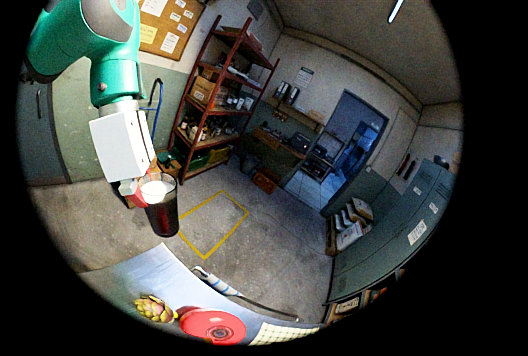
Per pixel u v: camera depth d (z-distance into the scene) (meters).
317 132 1.986
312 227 1.518
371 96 1.483
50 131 0.291
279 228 1.387
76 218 0.315
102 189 0.771
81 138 0.597
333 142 3.236
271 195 2.001
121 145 0.121
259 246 1.060
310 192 2.500
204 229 1.059
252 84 1.562
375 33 0.864
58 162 0.372
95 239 0.329
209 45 1.272
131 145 0.127
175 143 1.638
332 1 0.922
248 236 1.157
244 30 0.970
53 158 0.319
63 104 0.384
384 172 1.309
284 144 1.916
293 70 2.151
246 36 1.123
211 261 0.751
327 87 1.876
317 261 0.899
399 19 0.383
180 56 1.075
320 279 0.612
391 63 1.023
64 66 0.057
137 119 0.164
